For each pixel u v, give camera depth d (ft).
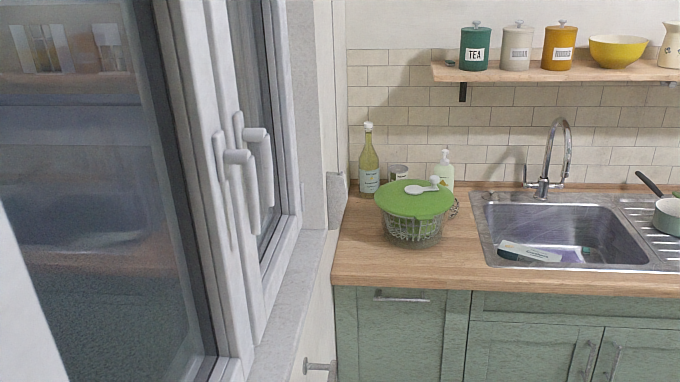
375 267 4.850
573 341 4.995
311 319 3.786
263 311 3.061
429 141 6.186
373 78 5.908
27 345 1.100
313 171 4.200
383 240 5.287
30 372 1.110
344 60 5.675
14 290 1.059
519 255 5.248
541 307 4.881
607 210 5.780
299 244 4.228
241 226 2.616
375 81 5.921
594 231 5.948
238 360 2.619
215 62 2.234
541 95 5.795
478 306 4.922
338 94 5.181
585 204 5.858
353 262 4.937
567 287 4.562
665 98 5.667
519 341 5.097
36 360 1.128
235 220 2.599
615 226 5.607
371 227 5.537
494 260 4.883
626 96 5.701
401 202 4.955
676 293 4.472
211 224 2.279
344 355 5.396
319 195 4.296
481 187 6.355
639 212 5.689
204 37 2.057
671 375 5.091
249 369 2.789
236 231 2.629
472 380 5.367
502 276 4.661
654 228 5.365
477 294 4.859
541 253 5.240
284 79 3.535
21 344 1.082
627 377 5.162
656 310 4.760
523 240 6.109
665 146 5.911
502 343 5.132
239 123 2.428
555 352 5.113
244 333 2.683
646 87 5.634
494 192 6.197
